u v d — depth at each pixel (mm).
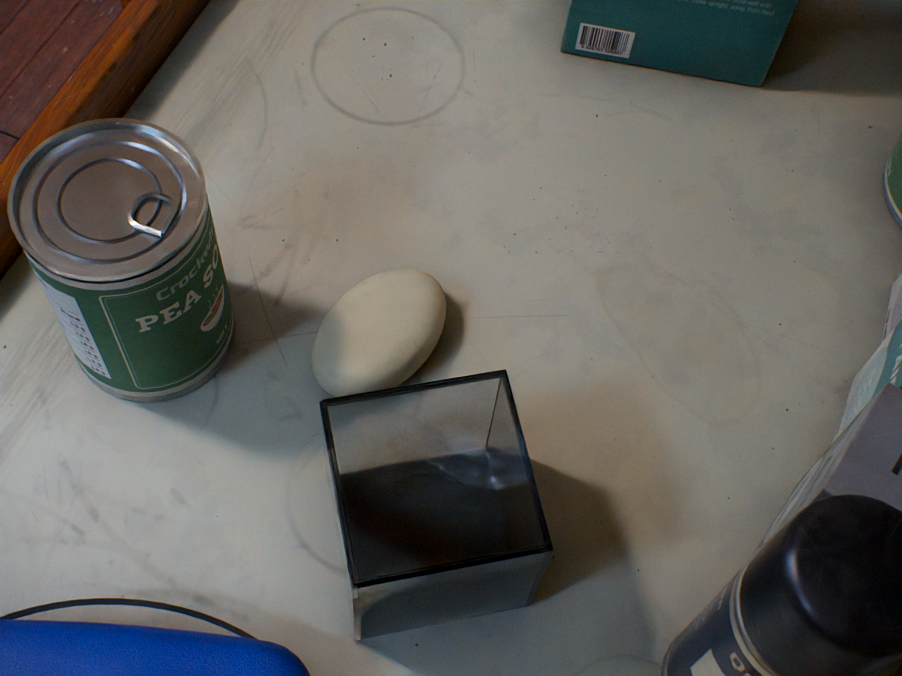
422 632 481
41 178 452
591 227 585
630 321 560
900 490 410
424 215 583
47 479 504
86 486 504
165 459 512
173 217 444
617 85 631
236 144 598
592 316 560
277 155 596
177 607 455
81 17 1765
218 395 528
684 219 591
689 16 599
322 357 518
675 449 528
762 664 370
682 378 546
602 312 561
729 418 537
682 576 499
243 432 520
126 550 491
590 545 504
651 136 616
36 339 537
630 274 573
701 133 619
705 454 528
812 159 614
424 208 585
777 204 599
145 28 591
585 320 558
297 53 630
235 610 481
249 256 565
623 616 489
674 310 564
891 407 426
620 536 506
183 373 511
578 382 542
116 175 455
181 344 491
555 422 531
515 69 633
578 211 589
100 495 502
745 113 627
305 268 564
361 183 590
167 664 429
